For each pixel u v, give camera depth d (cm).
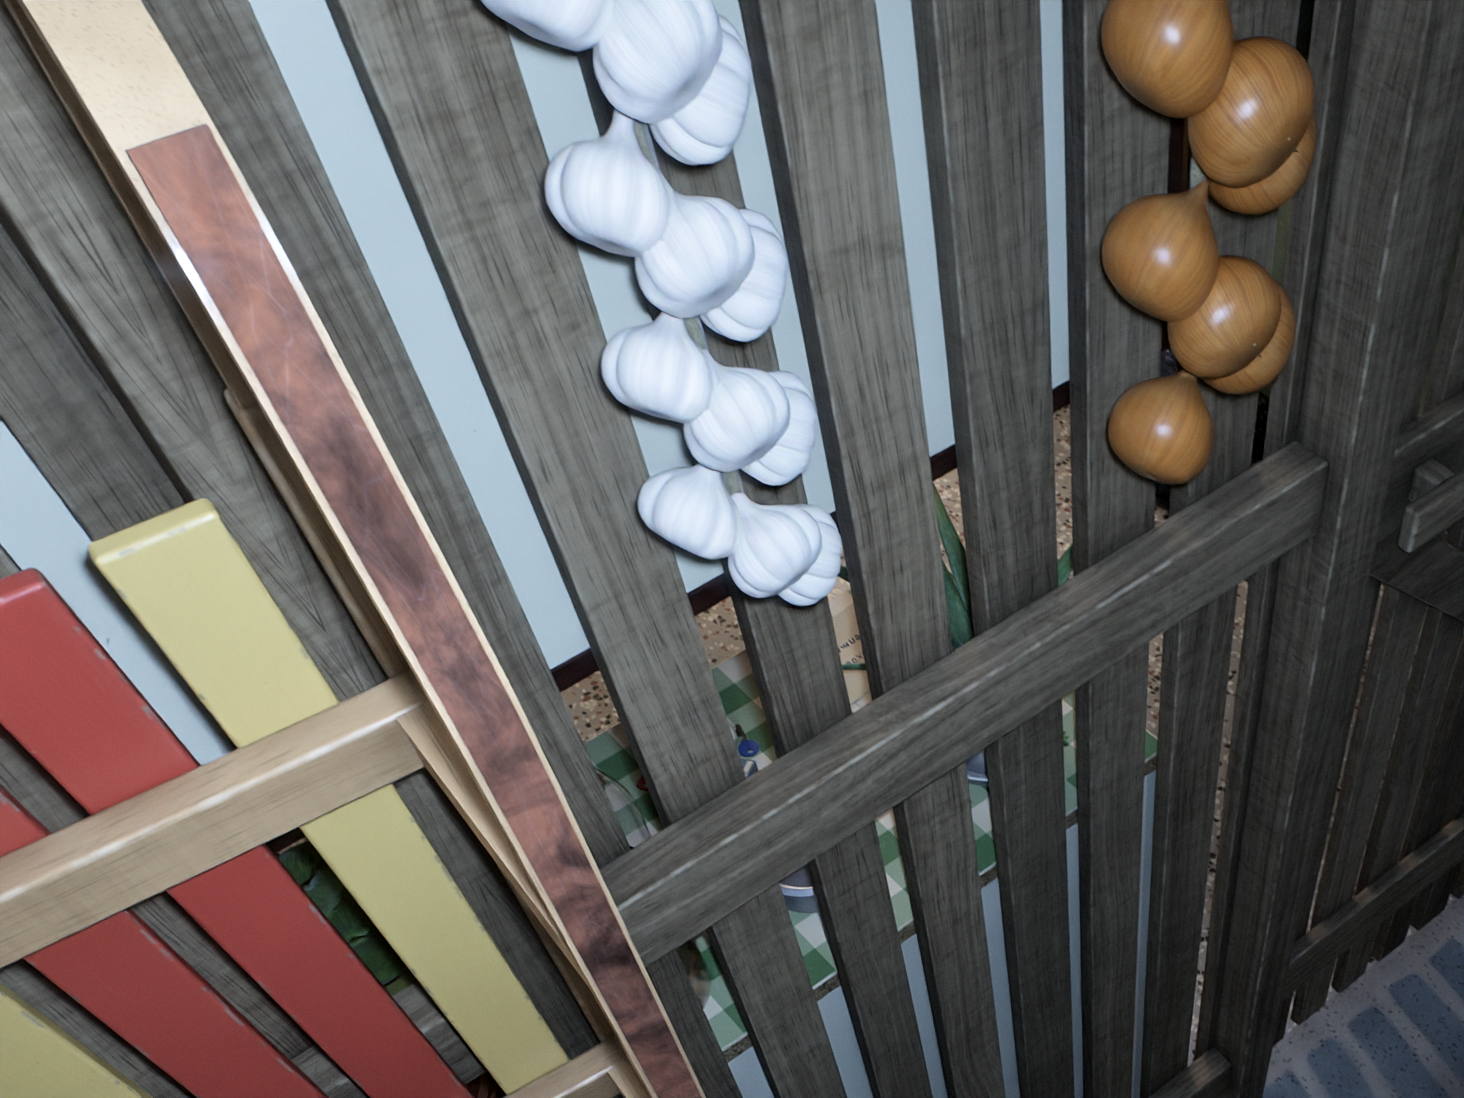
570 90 64.8
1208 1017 191.5
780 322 80.0
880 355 83.0
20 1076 66.5
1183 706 132.3
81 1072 68.5
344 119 59.8
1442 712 180.1
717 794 98.5
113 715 55.2
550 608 82.4
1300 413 113.7
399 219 63.7
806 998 122.9
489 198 63.2
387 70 57.5
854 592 96.5
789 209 74.0
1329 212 99.9
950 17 72.0
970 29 73.1
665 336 60.6
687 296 57.5
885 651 100.2
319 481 36.0
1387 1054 221.8
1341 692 138.7
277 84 55.4
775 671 94.3
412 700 60.7
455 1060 93.0
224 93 54.5
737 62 53.9
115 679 54.1
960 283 83.4
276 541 61.1
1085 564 109.3
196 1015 70.0
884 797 104.7
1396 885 200.7
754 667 94.6
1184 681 129.5
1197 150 72.5
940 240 82.1
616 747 147.2
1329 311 105.2
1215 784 147.0
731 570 71.0
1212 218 93.3
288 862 102.7
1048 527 102.9
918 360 88.2
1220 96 69.8
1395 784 181.3
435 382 69.5
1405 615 151.5
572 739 86.8
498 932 85.1
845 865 113.8
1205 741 139.5
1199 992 228.8
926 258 83.6
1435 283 115.5
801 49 68.0
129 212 43.8
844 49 69.4
